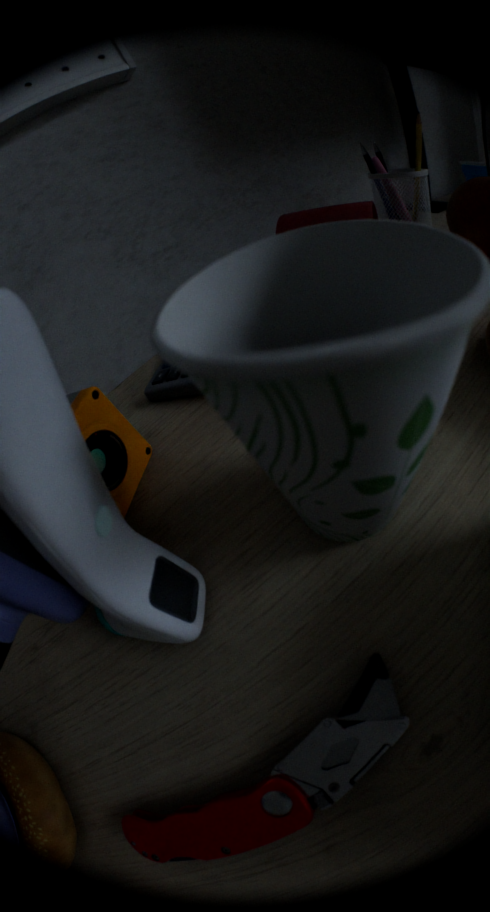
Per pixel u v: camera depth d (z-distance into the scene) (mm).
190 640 109
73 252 221
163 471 195
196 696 106
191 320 78
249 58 141
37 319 237
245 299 91
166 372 243
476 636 79
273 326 101
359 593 110
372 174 232
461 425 131
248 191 274
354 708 78
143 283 283
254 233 315
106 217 217
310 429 51
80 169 170
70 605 102
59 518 63
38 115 109
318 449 57
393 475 69
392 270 71
